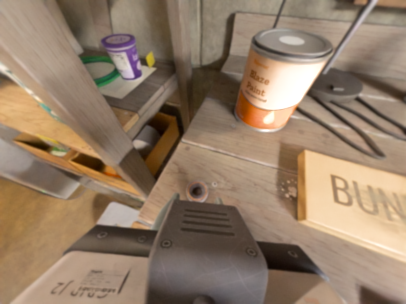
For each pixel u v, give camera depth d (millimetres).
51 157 602
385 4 300
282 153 239
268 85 200
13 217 1012
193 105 719
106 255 56
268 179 211
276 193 199
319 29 359
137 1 461
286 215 183
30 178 815
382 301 138
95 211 1038
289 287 52
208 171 219
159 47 552
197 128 272
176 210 56
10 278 824
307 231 172
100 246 61
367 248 163
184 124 728
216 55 507
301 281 55
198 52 521
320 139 257
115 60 424
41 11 150
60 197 1009
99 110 242
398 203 173
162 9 456
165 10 456
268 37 201
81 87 206
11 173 736
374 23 332
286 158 233
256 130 267
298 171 216
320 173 196
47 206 1057
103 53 614
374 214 166
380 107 311
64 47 176
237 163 227
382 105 315
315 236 169
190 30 475
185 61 486
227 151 241
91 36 612
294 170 221
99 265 52
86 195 1106
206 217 54
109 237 66
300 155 226
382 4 301
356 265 154
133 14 494
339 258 157
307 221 166
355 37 349
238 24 403
